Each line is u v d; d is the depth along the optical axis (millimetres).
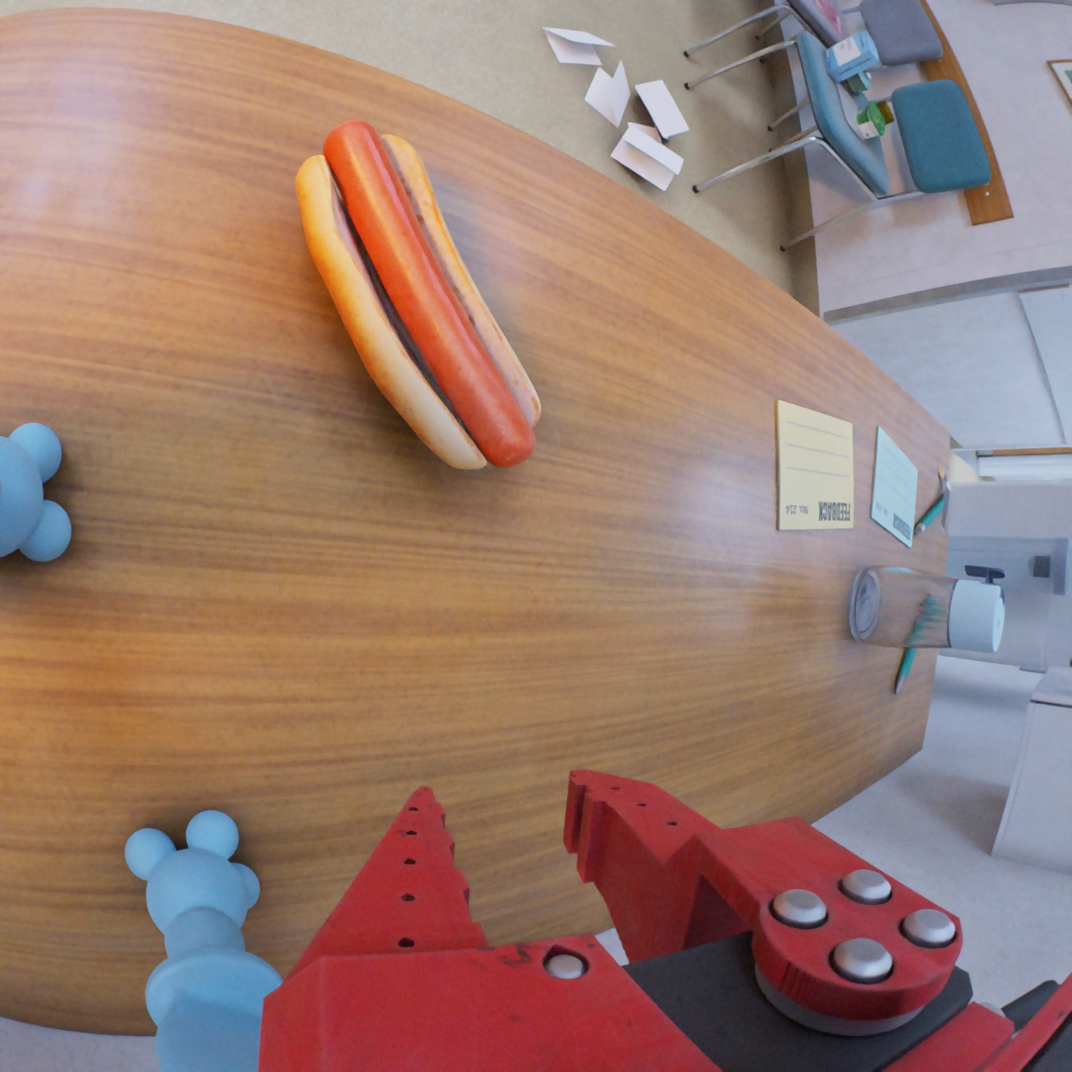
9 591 128
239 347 167
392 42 964
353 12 905
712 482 302
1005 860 297
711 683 308
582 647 252
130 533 150
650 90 1329
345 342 188
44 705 133
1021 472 3279
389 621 201
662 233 279
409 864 73
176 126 146
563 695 247
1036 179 1050
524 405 195
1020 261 1151
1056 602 665
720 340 306
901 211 1475
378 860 71
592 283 251
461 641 217
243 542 171
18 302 124
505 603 228
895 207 1492
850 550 410
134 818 148
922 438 523
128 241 143
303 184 146
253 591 173
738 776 331
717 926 61
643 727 277
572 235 244
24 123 112
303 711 183
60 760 135
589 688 255
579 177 246
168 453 156
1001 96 1069
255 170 164
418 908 60
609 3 1331
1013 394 1953
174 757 157
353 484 192
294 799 180
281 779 178
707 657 305
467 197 212
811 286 1784
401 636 203
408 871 69
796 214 1829
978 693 886
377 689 198
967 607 333
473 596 220
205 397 162
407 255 162
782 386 346
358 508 193
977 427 2522
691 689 298
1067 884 233
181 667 160
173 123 145
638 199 269
